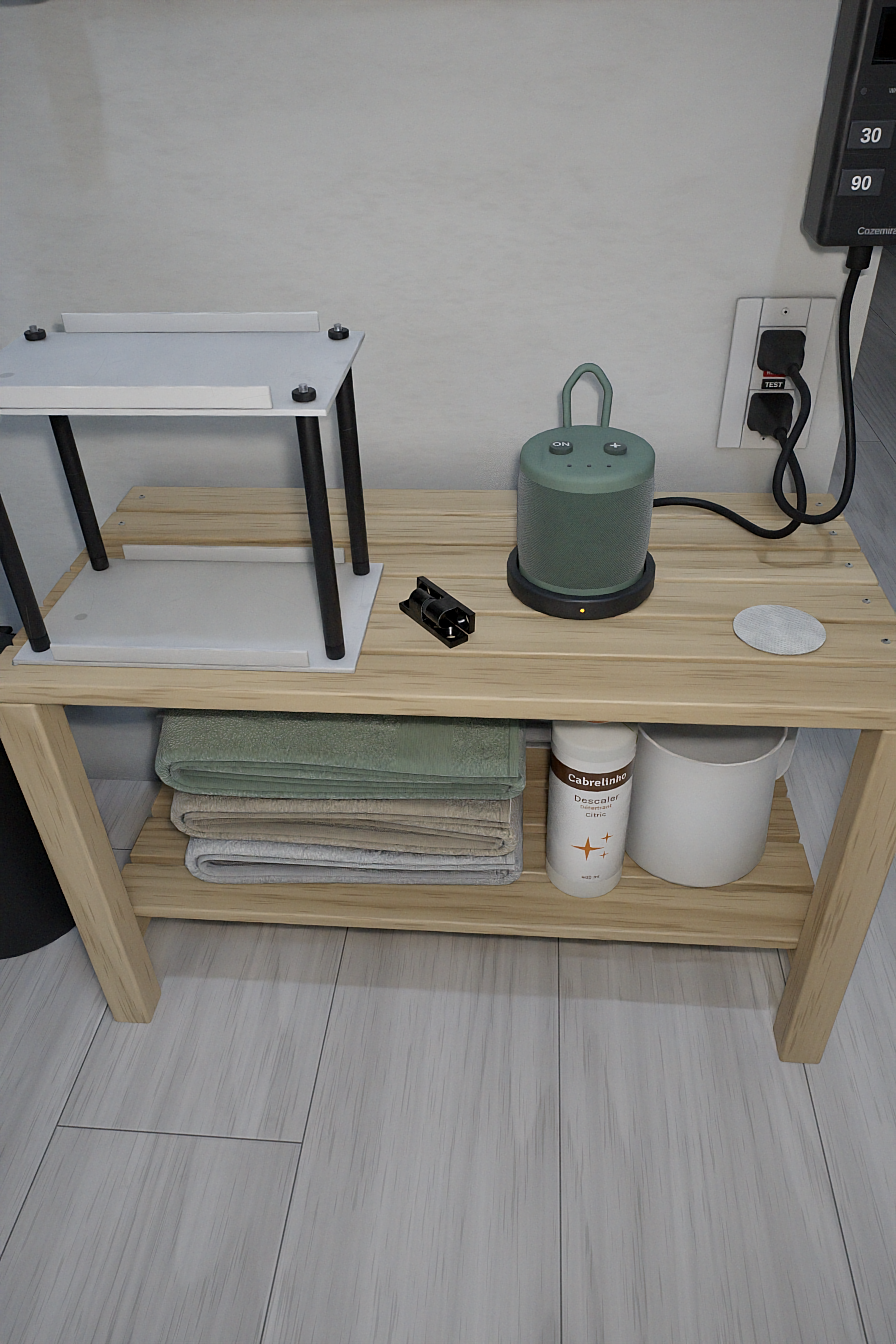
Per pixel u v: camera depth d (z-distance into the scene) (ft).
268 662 1.940
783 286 2.274
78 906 2.363
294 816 2.380
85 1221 2.239
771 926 2.413
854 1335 2.009
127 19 2.066
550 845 2.475
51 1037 2.630
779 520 2.430
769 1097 2.431
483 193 2.210
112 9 2.057
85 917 2.387
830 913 2.146
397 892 2.538
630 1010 2.643
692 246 2.239
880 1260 2.122
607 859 2.422
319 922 2.496
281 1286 2.116
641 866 2.562
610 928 2.423
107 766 3.425
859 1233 2.168
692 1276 2.107
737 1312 2.049
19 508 2.818
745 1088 2.452
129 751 3.371
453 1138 2.371
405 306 2.377
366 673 1.940
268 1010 2.677
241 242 2.319
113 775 3.450
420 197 2.226
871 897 2.104
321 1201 2.259
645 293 2.310
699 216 2.200
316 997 2.706
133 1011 2.618
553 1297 2.083
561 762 2.270
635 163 2.147
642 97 2.070
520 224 2.242
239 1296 2.103
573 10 1.989
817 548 2.297
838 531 2.352
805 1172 2.279
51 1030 2.647
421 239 2.280
